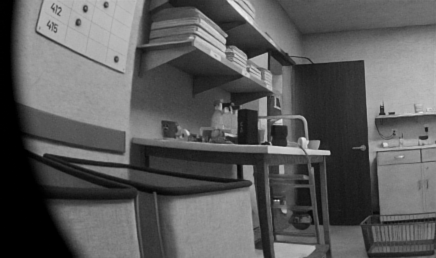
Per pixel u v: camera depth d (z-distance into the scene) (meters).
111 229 0.378
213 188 0.791
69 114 0.836
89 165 0.867
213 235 0.747
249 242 0.959
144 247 0.541
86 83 0.968
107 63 1.113
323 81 4.196
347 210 3.712
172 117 1.633
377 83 4.614
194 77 1.928
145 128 1.364
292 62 4.228
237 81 2.092
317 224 2.241
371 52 4.747
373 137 4.402
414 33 4.796
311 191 2.323
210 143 1.235
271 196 2.966
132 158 1.212
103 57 1.087
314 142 2.242
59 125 0.753
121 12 1.227
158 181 1.094
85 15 0.967
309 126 4.039
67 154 0.779
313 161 1.997
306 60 4.762
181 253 0.577
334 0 3.919
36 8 0.671
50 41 0.757
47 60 0.736
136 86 1.335
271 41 2.398
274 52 3.722
